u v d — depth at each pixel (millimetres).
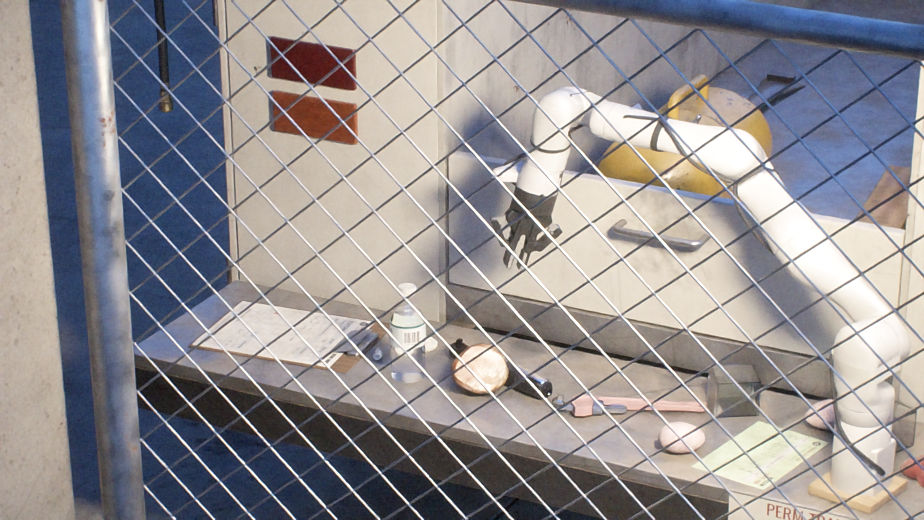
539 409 4431
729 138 4108
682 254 4482
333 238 4826
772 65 5934
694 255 4472
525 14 4806
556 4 2848
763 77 5855
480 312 4740
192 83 7608
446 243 4715
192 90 7549
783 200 4118
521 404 4449
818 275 4046
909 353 4029
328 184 4775
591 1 2821
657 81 5504
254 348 4657
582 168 5230
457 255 4712
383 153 4684
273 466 5328
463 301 4747
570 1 2835
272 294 4894
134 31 8078
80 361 5807
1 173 3193
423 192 4681
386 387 4514
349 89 4643
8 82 3164
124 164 6978
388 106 4633
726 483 4176
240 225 4918
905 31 2672
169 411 4669
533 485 4346
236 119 4810
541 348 4663
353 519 5115
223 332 4722
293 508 5158
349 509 5154
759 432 4345
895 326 4002
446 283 4754
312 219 4829
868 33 2686
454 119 4628
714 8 2759
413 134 4634
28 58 3191
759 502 4141
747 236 4404
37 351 3355
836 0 6407
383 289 4823
